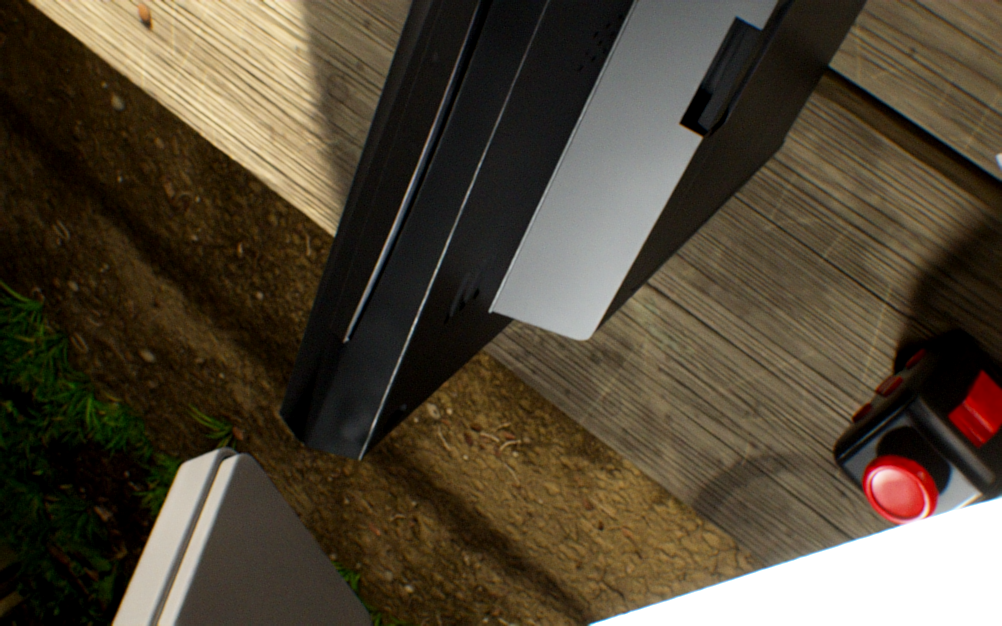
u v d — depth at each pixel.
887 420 0.318
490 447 1.821
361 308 0.256
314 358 0.275
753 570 1.631
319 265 1.862
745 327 0.377
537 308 0.289
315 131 0.447
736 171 0.305
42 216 2.273
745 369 0.384
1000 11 0.288
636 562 1.753
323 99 0.437
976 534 0.077
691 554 1.684
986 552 0.075
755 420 0.391
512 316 0.293
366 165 0.238
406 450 1.944
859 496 0.380
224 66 0.459
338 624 0.166
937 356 0.323
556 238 0.275
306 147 0.453
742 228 0.361
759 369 0.381
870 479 0.321
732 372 0.387
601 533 1.767
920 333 0.342
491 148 0.223
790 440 0.386
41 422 2.634
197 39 0.461
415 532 2.027
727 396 0.393
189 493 0.155
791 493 0.396
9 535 3.049
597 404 0.427
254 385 2.103
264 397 2.101
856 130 0.326
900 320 0.344
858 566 0.079
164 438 2.372
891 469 0.315
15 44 2.076
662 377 0.405
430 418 1.874
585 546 1.800
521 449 1.783
